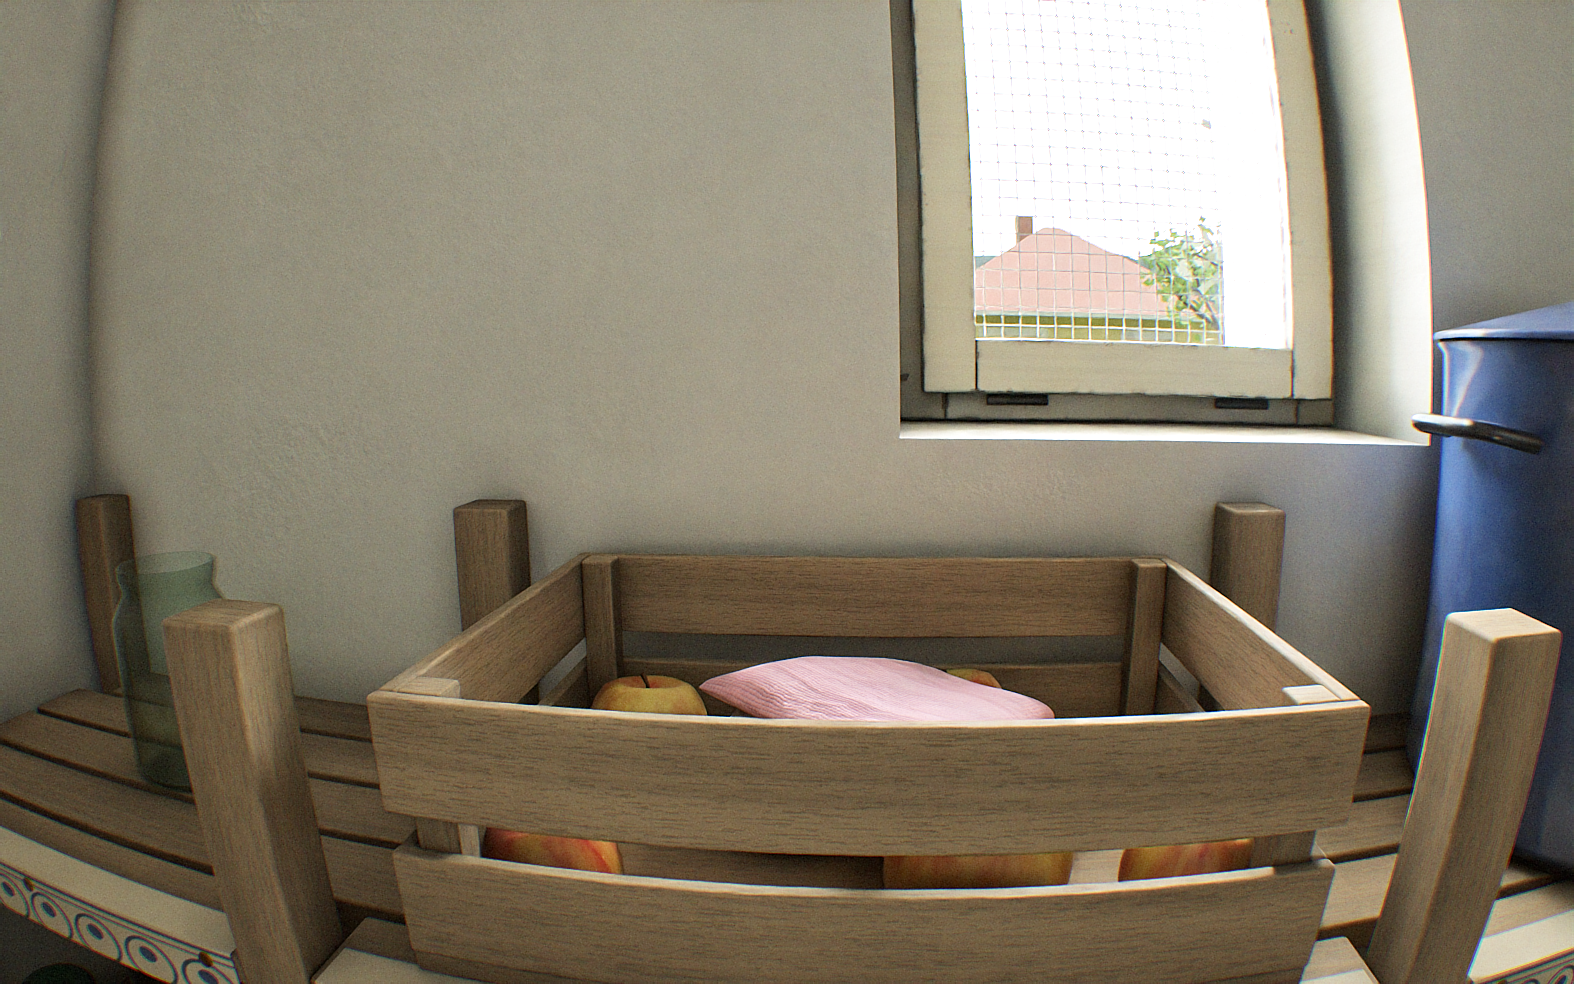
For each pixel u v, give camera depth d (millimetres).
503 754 322
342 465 644
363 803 500
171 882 378
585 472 621
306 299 632
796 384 597
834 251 584
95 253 654
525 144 598
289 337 637
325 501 649
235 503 661
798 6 565
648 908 323
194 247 639
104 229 650
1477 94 503
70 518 645
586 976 332
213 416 654
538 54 589
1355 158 624
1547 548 334
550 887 327
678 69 579
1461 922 261
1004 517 592
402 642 655
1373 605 565
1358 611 568
